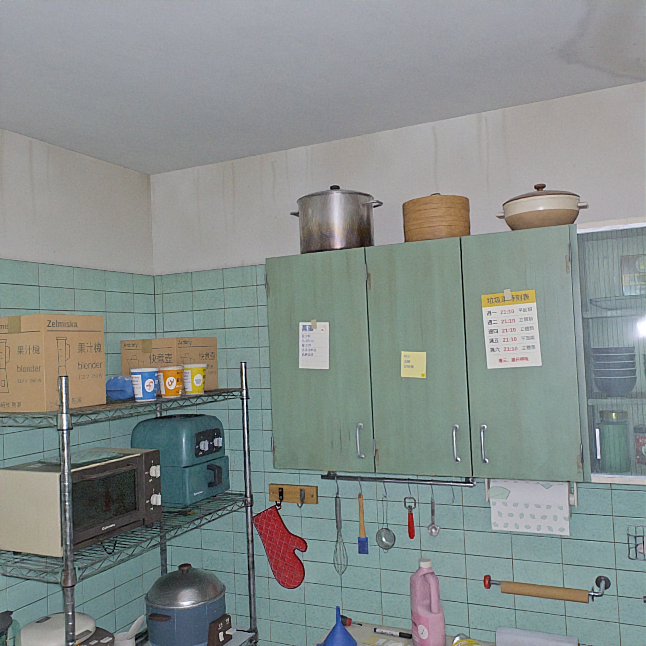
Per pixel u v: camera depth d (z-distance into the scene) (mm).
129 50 1646
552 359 1813
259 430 2559
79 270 2422
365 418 2047
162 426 2345
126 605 2544
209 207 2674
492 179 2188
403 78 1894
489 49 1730
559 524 1918
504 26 1606
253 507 2565
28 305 2213
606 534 2025
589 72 1913
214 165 2666
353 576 2382
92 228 2493
